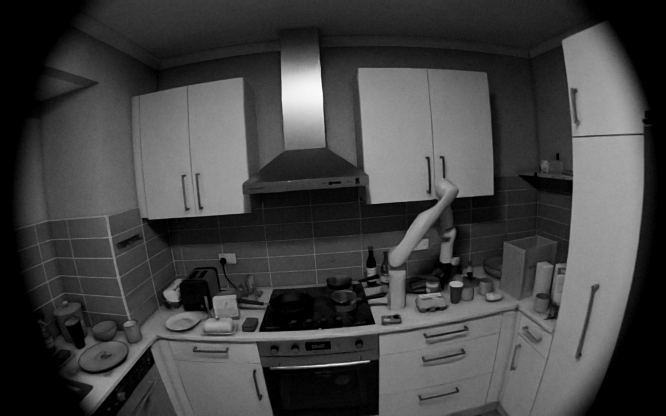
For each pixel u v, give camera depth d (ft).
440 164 5.121
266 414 4.633
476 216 6.359
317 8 4.307
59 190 3.821
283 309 5.205
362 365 4.567
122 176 4.434
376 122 4.967
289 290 6.081
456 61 5.901
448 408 4.849
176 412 4.303
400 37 5.644
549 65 5.322
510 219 6.433
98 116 3.723
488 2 3.885
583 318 2.981
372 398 4.686
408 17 4.717
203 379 4.471
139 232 4.853
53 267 3.850
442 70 4.898
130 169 4.692
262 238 6.159
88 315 4.114
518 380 4.332
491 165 5.178
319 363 4.518
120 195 4.357
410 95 4.933
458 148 5.101
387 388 4.671
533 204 6.417
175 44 4.826
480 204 6.329
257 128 5.882
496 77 5.989
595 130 2.734
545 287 4.336
